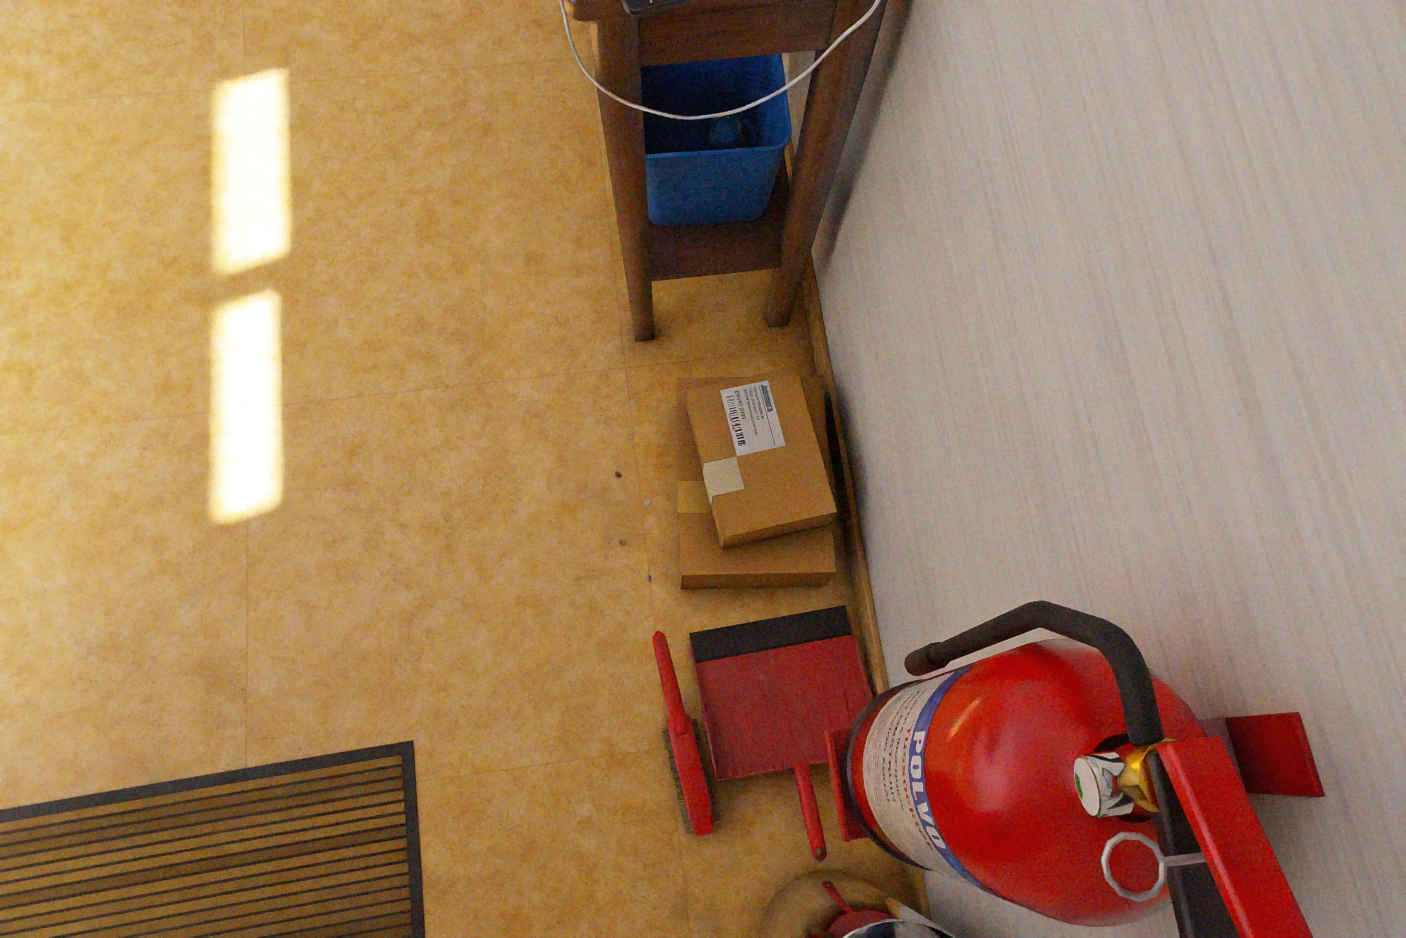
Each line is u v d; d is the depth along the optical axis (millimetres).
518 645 1504
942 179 946
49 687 1474
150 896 1393
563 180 1735
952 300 956
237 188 1716
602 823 1435
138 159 1727
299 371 1623
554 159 1746
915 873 1356
